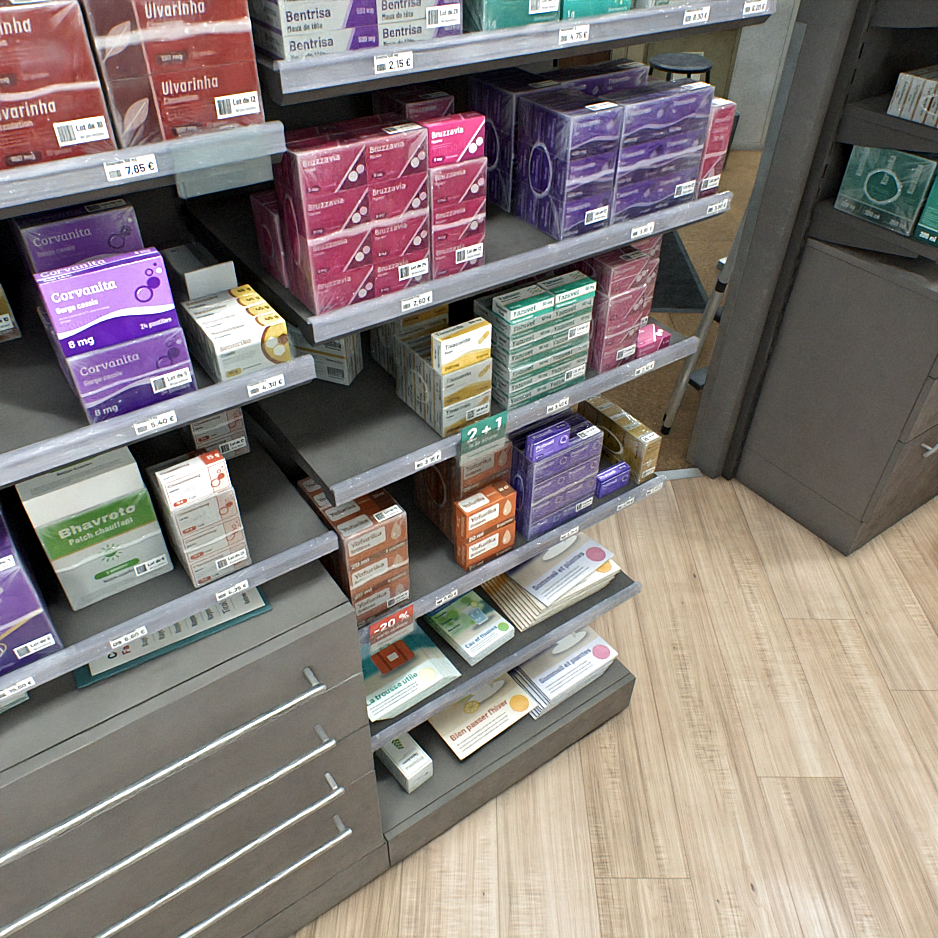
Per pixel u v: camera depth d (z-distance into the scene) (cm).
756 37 430.4
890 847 157.7
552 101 90.9
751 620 200.7
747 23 92.0
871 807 163.9
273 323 78.3
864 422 198.0
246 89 65.0
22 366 80.6
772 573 213.0
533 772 168.6
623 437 137.4
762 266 199.0
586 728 171.0
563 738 166.5
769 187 189.2
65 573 85.5
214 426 105.2
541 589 151.7
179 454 110.2
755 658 191.9
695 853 156.2
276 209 81.6
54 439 71.7
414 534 128.6
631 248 108.8
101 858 98.7
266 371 80.4
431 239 84.4
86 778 89.3
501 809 162.3
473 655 141.5
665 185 101.0
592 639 174.9
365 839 138.3
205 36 61.2
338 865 137.7
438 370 96.5
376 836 140.2
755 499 235.4
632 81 103.3
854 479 206.6
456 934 144.4
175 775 98.3
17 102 56.4
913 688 186.1
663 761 171.0
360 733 118.2
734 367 218.5
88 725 88.2
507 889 150.5
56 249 74.8
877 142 170.0
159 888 109.7
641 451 134.7
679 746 173.8
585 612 152.6
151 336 71.9
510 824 160.0
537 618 148.6
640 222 100.5
